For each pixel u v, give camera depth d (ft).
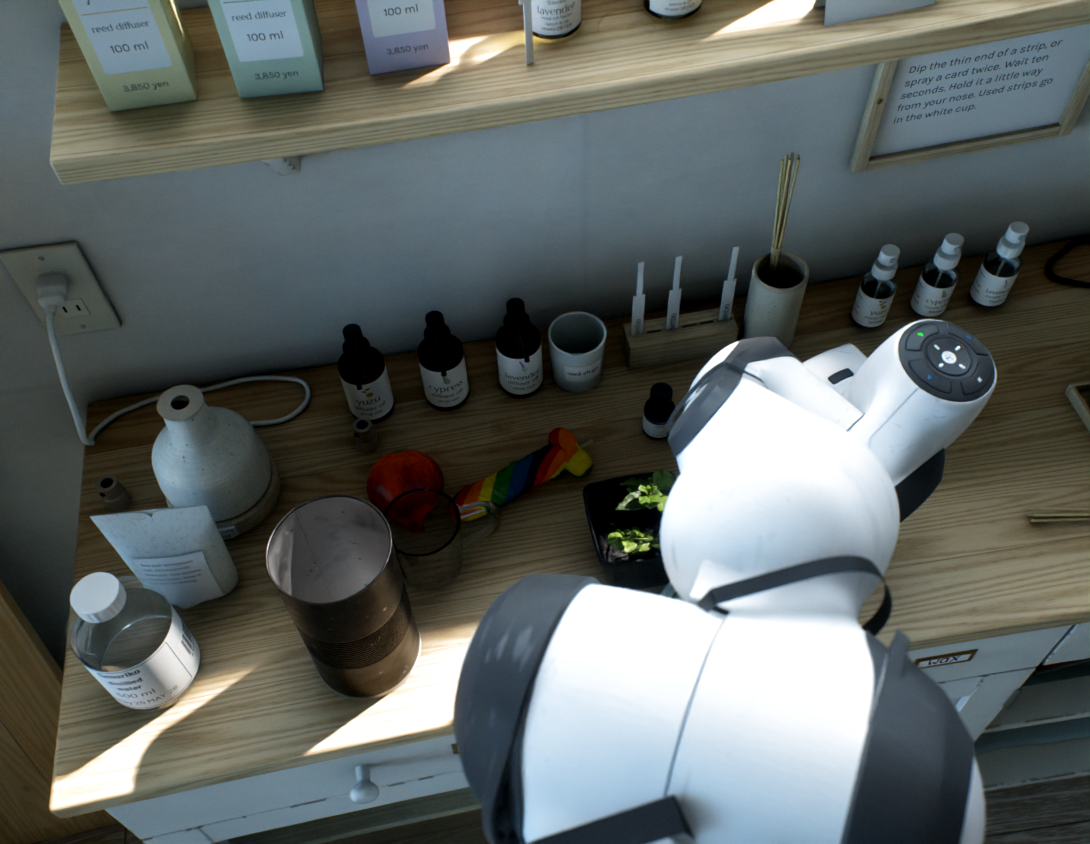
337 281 3.760
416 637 3.309
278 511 3.702
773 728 1.353
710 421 2.074
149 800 3.369
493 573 3.524
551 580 1.579
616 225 3.782
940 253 3.857
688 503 1.601
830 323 4.087
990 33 2.732
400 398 3.967
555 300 4.037
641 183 3.646
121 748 3.248
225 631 3.449
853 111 3.572
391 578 2.907
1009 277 3.935
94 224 3.395
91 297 3.601
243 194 3.393
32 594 5.025
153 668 3.112
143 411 3.981
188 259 3.568
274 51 2.568
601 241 3.831
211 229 3.483
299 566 3.104
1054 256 4.201
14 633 4.658
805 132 3.604
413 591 3.499
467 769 1.507
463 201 3.568
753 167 3.684
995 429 3.774
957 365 2.508
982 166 3.890
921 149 3.725
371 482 3.522
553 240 3.784
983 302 4.052
